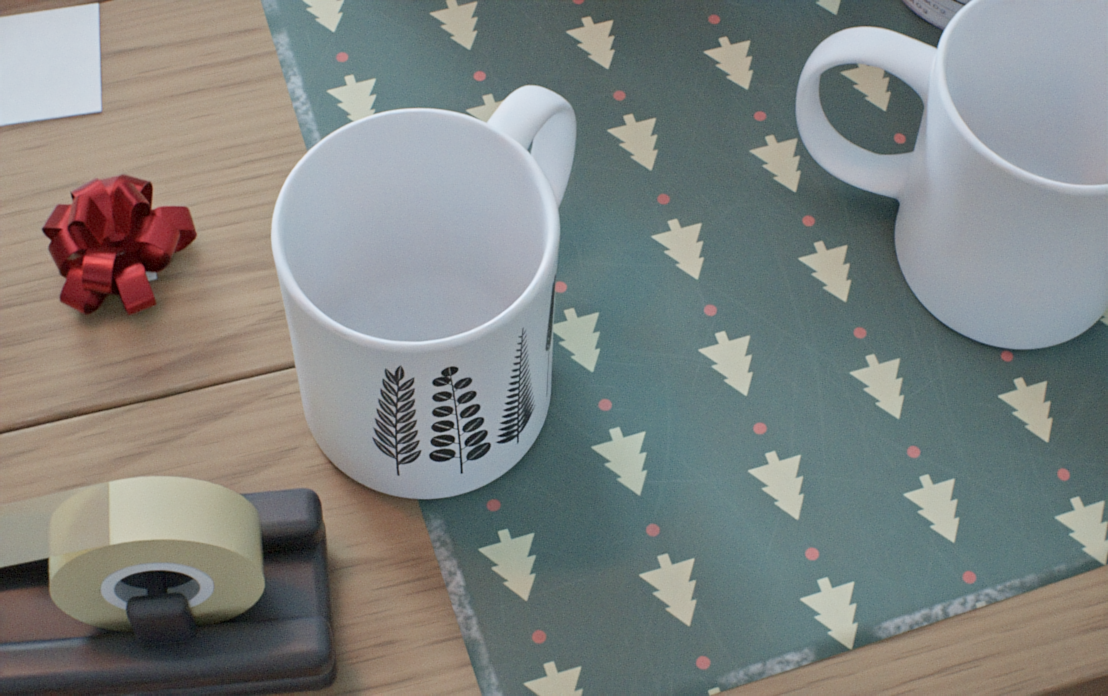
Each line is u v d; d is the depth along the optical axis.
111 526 0.548
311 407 0.623
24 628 0.598
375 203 0.627
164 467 0.641
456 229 0.642
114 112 0.711
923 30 0.740
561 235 0.690
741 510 0.640
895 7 0.745
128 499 0.552
